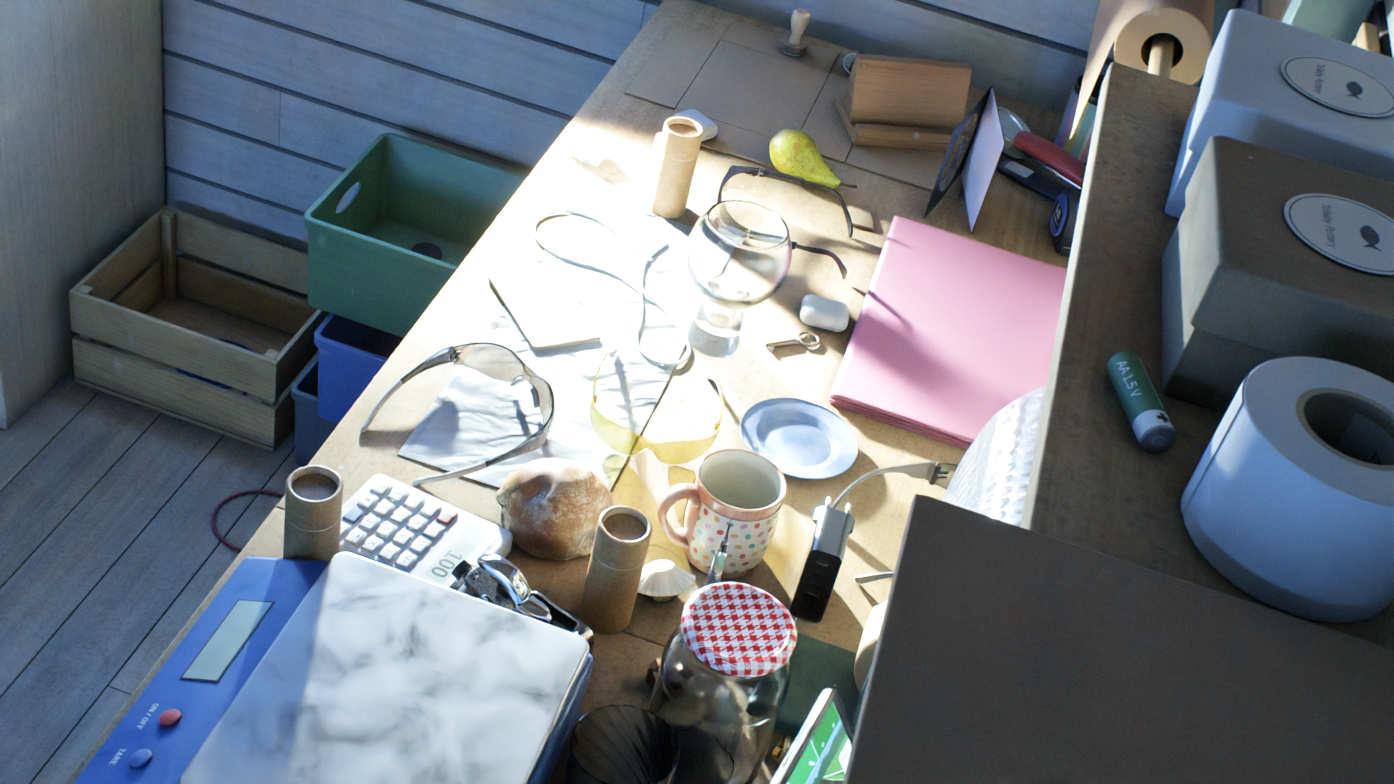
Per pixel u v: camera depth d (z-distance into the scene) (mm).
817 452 1573
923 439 1626
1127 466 638
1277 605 587
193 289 2958
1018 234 1971
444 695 1159
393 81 2637
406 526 1376
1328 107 772
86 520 2528
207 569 2497
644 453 1531
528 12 2489
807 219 1908
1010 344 1759
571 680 1191
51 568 2441
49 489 2564
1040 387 1707
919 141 2076
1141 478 634
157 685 1175
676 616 1376
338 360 2468
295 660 1158
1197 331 658
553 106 2575
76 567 2452
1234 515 586
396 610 1212
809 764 1146
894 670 514
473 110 2624
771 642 1145
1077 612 551
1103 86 924
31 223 2509
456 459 1474
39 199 2509
